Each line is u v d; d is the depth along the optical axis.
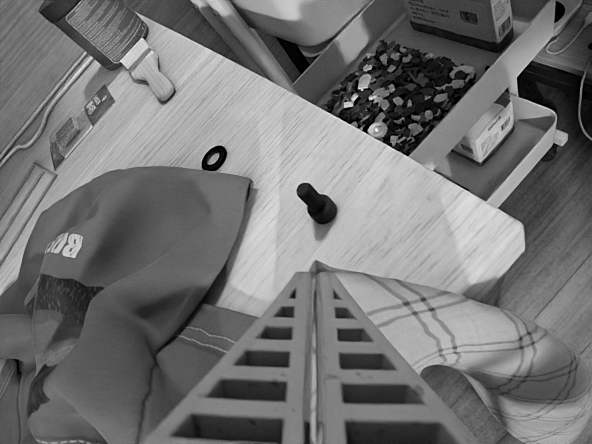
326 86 0.737
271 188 0.218
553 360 0.170
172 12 0.573
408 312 0.131
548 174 0.840
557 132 0.781
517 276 0.785
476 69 0.597
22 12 0.469
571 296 0.717
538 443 0.282
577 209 0.777
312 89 0.724
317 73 0.712
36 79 0.521
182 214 0.238
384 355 0.075
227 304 0.198
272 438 0.062
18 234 0.376
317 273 0.116
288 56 0.723
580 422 0.246
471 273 0.144
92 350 0.160
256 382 0.069
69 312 0.201
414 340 0.140
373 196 0.182
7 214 0.424
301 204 0.202
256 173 0.230
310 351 0.077
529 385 0.184
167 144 0.299
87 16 0.384
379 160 0.189
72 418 0.176
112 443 0.146
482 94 0.522
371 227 0.175
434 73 0.583
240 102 0.273
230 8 0.388
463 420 0.721
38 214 0.374
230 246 0.206
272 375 0.070
